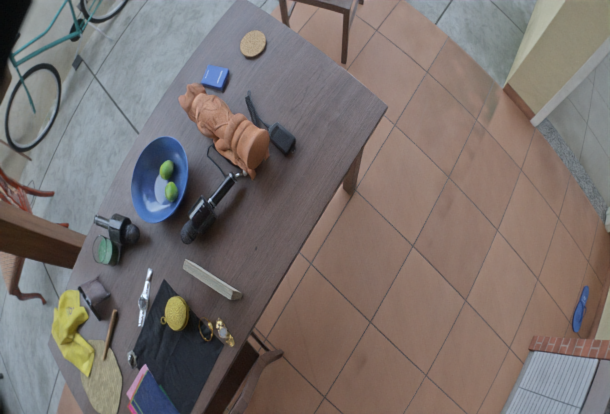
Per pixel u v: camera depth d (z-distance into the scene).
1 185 1.090
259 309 0.983
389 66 1.904
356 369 1.685
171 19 1.976
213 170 1.038
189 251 1.004
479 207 1.795
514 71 1.730
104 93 1.908
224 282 0.993
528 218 1.789
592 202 1.809
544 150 1.850
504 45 1.954
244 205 1.023
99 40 1.983
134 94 1.898
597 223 1.790
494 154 1.838
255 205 1.023
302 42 1.099
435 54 1.922
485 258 1.760
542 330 1.701
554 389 1.245
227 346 0.968
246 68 1.086
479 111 1.874
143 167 0.990
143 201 0.989
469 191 1.806
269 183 1.031
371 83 1.887
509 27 1.980
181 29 1.959
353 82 1.077
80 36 1.699
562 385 1.197
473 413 1.646
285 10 1.619
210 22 1.961
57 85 1.736
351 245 1.766
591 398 0.946
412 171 1.819
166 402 0.927
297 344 1.702
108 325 0.969
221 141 0.970
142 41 1.958
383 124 1.853
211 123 0.957
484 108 1.878
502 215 1.790
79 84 1.931
